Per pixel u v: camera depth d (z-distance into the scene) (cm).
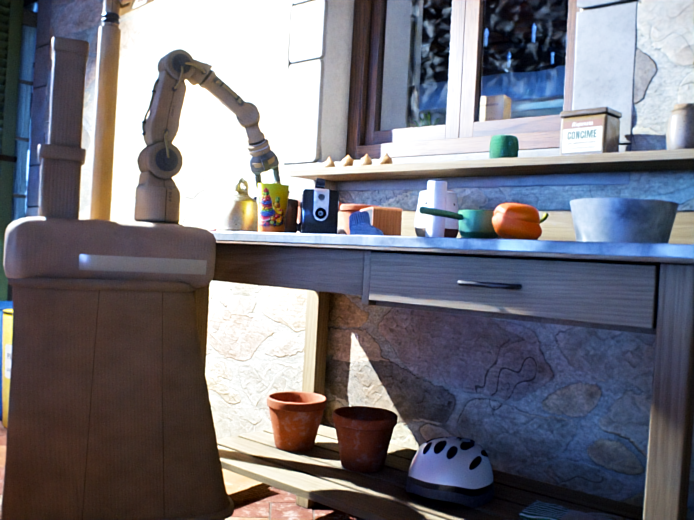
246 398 259.6
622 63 173.5
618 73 174.1
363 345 223.8
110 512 148.0
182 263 156.1
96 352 147.9
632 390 170.5
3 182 366.5
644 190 169.6
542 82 1048.6
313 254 161.6
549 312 124.0
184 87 163.6
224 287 268.4
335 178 221.7
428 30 838.6
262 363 254.1
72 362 146.1
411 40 288.6
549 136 202.0
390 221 178.1
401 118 276.1
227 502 161.9
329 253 158.4
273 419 196.4
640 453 168.7
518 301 127.8
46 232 144.6
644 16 169.7
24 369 144.2
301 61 246.3
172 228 156.0
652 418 112.4
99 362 148.1
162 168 159.4
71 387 145.9
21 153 511.4
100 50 169.3
